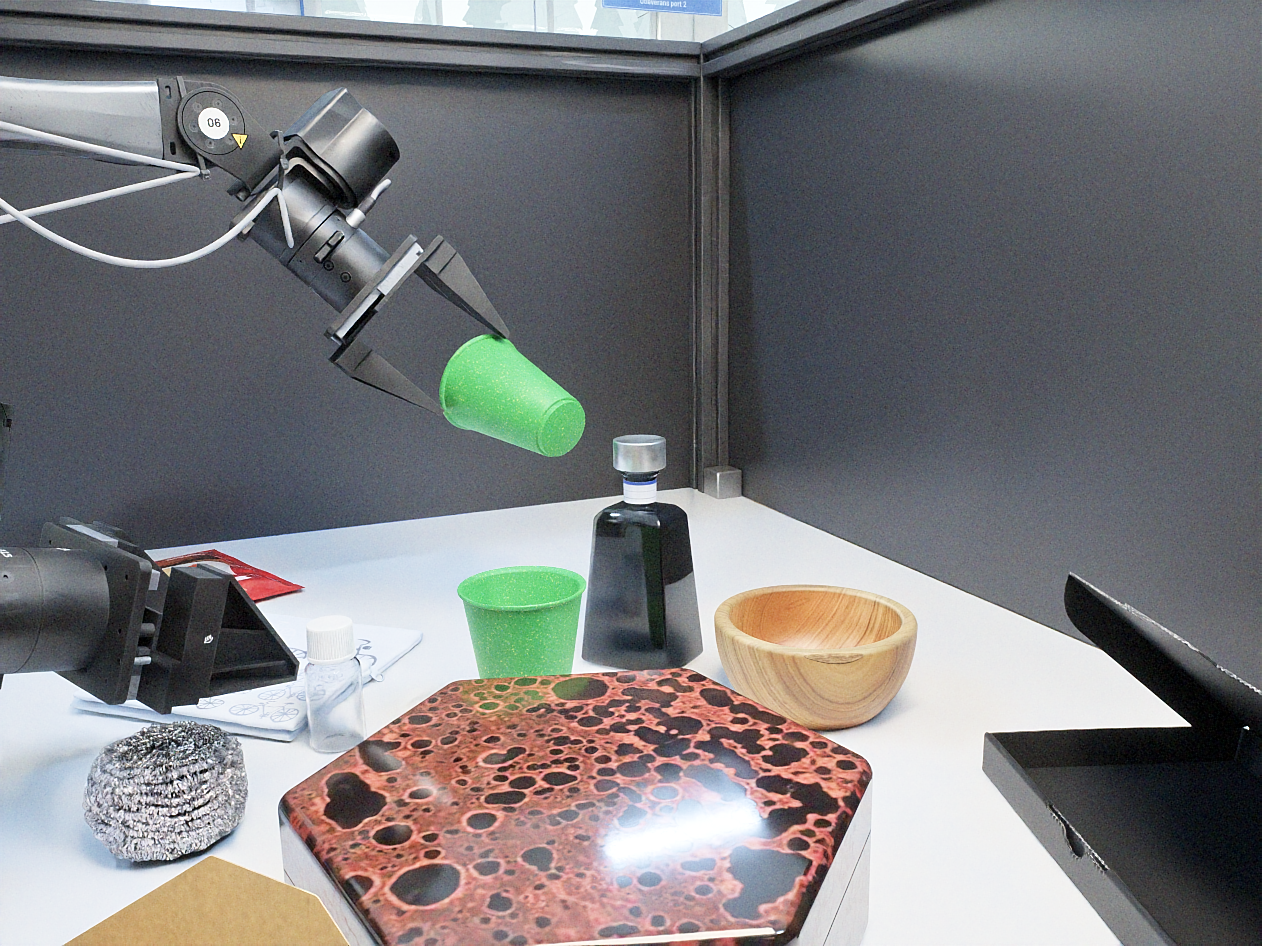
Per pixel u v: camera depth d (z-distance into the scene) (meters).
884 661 0.662
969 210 0.906
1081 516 0.823
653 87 1.274
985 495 0.922
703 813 0.429
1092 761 0.635
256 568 1.058
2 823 0.600
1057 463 0.841
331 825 0.426
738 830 0.416
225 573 0.526
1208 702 0.628
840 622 0.772
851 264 1.074
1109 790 0.606
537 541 1.155
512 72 1.195
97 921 0.509
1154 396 0.750
